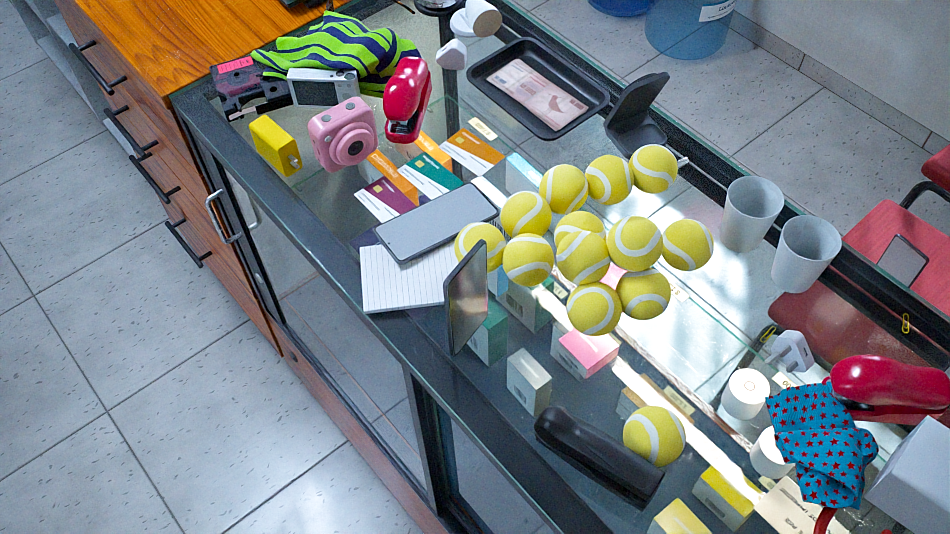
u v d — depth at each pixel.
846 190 2.368
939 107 2.338
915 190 1.874
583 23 2.815
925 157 2.432
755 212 1.089
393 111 1.163
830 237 1.010
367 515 1.863
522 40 1.307
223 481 1.917
